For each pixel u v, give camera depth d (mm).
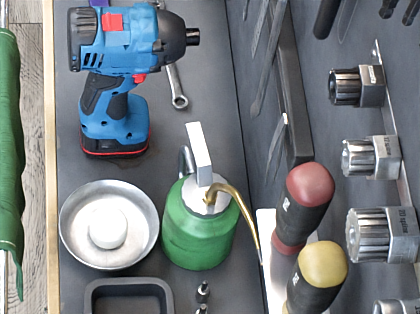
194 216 1030
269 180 1046
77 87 1202
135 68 1018
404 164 652
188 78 1217
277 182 1010
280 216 809
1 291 1089
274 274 844
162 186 1143
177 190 1049
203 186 1029
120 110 1095
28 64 2189
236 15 1210
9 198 1144
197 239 1036
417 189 630
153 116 1188
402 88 653
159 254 1101
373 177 659
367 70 684
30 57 2198
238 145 1175
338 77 682
